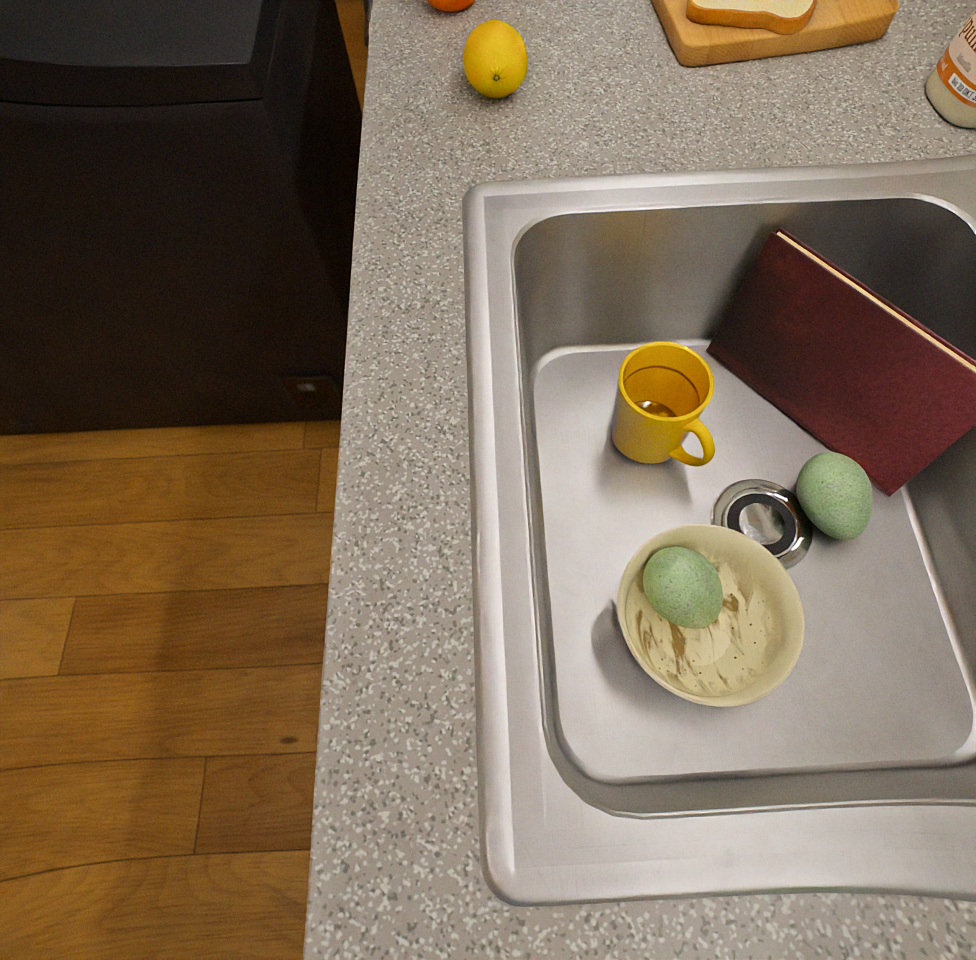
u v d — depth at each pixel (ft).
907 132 1.862
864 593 1.847
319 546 4.521
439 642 1.271
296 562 4.476
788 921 1.060
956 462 1.774
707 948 1.047
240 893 3.636
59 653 4.247
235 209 3.069
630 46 2.070
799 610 1.618
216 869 3.690
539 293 1.976
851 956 1.043
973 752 1.657
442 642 1.271
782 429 2.083
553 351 2.229
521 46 1.853
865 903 1.070
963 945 1.054
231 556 4.508
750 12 1.941
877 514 1.949
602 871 1.088
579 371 2.201
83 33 2.509
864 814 1.116
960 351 1.624
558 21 2.139
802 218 1.808
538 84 1.998
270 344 4.014
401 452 1.456
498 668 1.236
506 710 1.206
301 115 3.109
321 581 4.412
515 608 1.288
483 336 1.575
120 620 4.332
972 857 1.090
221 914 3.597
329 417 4.831
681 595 1.631
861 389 1.845
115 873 3.702
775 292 1.892
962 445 1.751
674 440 1.879
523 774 1.159
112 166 2.825
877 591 1.849
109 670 4.191
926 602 1.831
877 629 1.802
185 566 4.485
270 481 4.750
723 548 1.771
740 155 1.838
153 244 3.241
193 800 3.848
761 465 2.030
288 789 3.862
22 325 3.757
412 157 1.870
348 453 1.458
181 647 4.245
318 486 4.722
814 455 2.040
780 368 2.018
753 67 2.009
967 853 1.092
